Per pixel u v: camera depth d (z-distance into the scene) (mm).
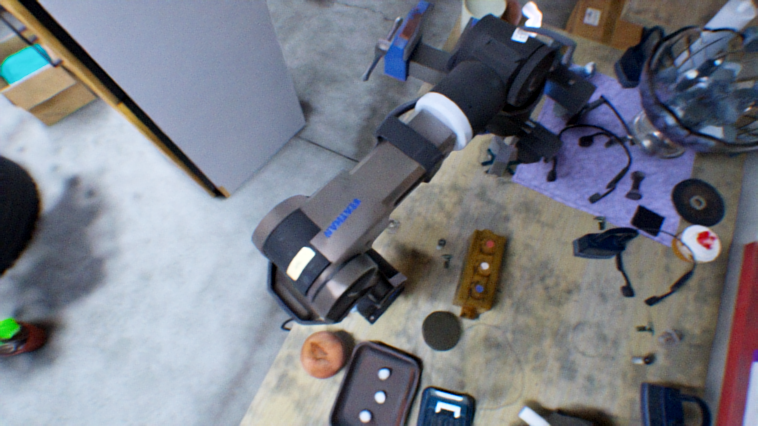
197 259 1672
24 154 1854
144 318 1588
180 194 1778
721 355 673
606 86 881
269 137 1733
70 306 1607
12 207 1612
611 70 902
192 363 1528
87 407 1476
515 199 792
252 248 1688
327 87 1978
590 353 689
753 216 739
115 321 1585
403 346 695
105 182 1801
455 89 333
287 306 381
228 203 1761
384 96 1957
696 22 973
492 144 565
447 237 765
